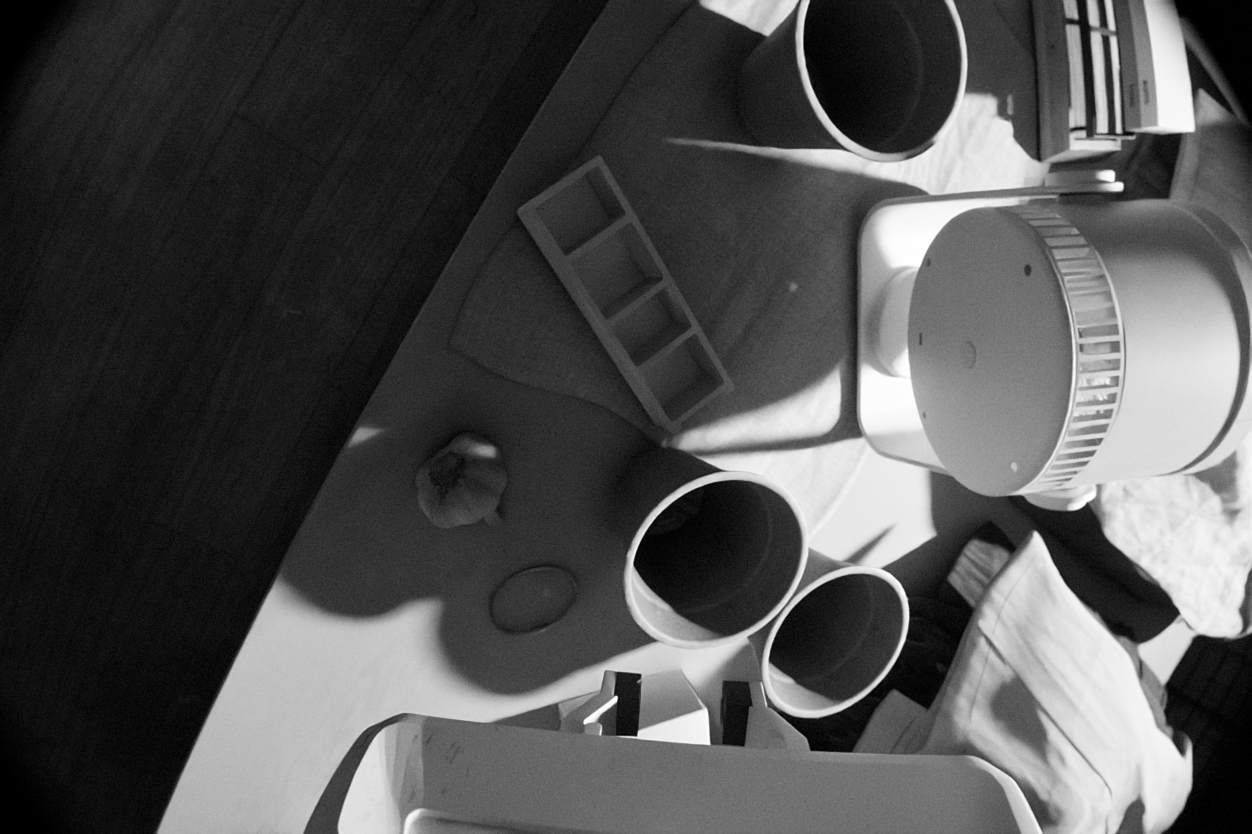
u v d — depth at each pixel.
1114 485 0.492
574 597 0.462
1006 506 0.583
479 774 0.167
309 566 0.397
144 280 1.001
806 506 0.503
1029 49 0.465
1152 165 0.521
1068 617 0.475
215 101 0.966
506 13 1.070
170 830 0.410
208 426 1.093
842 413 0.493
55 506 1.036
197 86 0.951
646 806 0.158
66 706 1.120
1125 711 0.454
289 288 1.080
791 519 0.366
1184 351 0.271
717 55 0.392
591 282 0.403
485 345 0.395
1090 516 0.586
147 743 1.193
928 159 0.460
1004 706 0.451
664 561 0.436
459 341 0.389
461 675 0.450
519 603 0.450
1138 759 0.450
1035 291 0.288
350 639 0.418
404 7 1.018
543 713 0.480
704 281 0.430
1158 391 0.276
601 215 0.394
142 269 0.996
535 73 1.112
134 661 1.147
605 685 0.223
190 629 1.168
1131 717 0.456
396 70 1.042
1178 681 2.319
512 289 0.391
